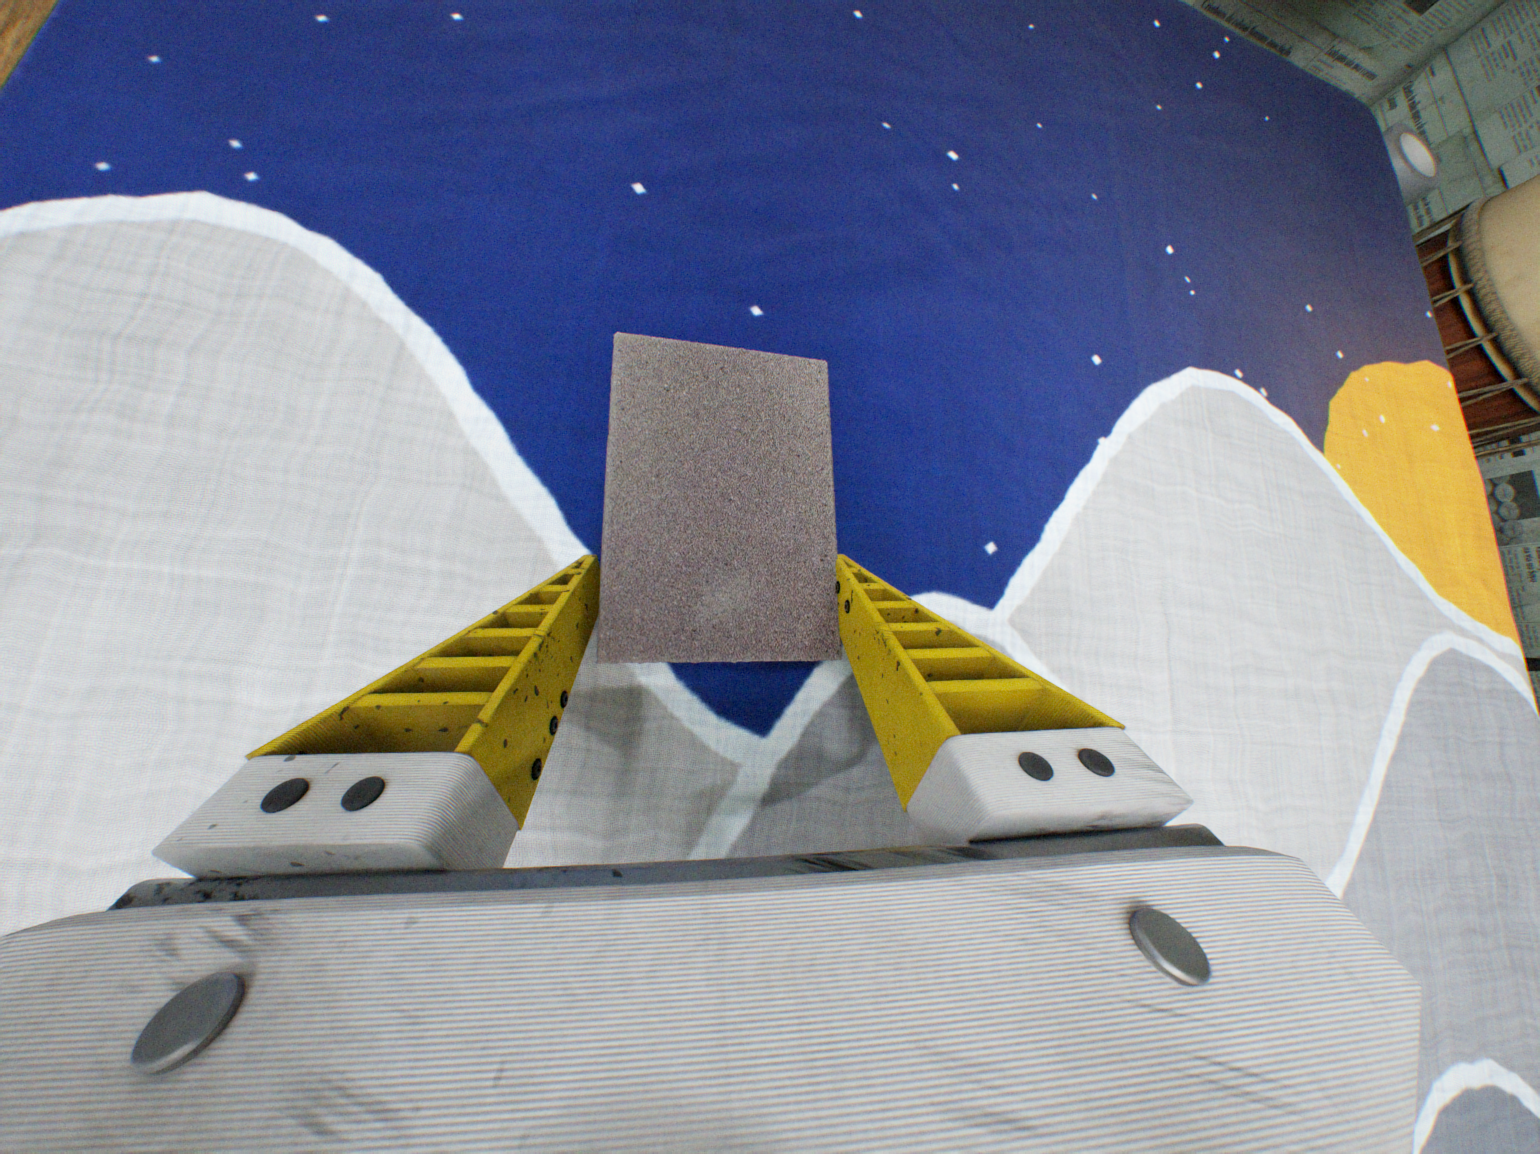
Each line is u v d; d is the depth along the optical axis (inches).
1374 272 10.02
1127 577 6.64
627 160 5.97
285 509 4.35
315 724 2.22
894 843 5.16
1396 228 10.28
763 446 4.51
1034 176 7.85
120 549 3.99
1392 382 9.44
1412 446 9.13
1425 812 7.33
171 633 3.97
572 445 5.12
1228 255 8.84
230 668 4.03
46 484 3.94
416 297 5.01
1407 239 10.26
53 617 3.79
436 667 2.70
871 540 5.77
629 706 4.77
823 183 6.67
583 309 5.44
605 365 5.38
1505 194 15.05
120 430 4.15
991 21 8.44
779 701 5.14
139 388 4.24
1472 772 7.79
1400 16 21.57
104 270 4.34
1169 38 9.72
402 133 5.32
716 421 4.44
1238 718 6.68
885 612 3.64
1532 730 8.03
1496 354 14.79
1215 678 6.71
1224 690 6.71
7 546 3.80
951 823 2.25
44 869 3.50
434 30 5.66
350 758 2.03
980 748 2.23
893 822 5.20
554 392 5.18
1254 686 6.88
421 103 5.44
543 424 5.09
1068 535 6.53
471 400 4.95
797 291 6.20
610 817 4.53
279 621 4.19
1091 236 7.88
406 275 5.03
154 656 3.92
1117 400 7.27
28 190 4.30
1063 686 6.04
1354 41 22.66
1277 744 6.79
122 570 3.97
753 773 4.94
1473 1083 6.56
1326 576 7.77
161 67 4.81
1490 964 7.08
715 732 4.93
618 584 3.97
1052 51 8.71
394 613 4.42
